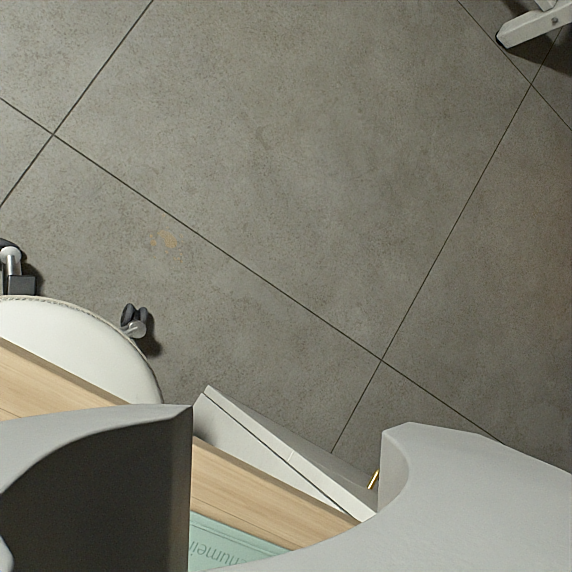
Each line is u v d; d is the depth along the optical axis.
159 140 1.141
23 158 1.036
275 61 1.242
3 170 1.023
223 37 1.188
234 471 0.304
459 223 1.493
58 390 0.263
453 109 1.464
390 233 1.399
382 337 1.404
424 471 0.065
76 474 0.071
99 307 1.108
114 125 1.102
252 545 0.307
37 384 0.259
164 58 1.137
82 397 0.268
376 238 1.381
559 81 1.627
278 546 0.315
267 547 0.311
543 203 1.625
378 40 1.355
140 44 1.116
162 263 1.157
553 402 1.686
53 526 0.066
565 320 1.690
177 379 1.183
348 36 1.318
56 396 0.263
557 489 0.063
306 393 1.319
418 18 1.402
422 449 0.077
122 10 1.098
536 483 0.065
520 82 1.562
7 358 0.253
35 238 1.052
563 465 1.719
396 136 1.391
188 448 0.114
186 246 1.177
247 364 1.250
